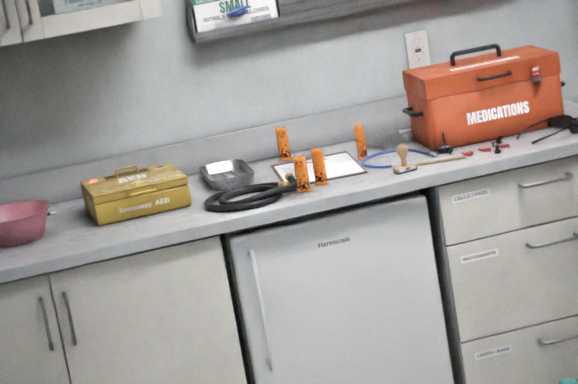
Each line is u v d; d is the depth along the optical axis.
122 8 4.047
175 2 4.420
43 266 3.818
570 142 4.128
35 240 4.028
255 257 3.996
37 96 4.372
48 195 4.420
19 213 4.145
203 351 3.989
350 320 4.098
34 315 3.858
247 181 4.248
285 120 4.571
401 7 4.595
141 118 4.459
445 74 4.257
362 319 4.106
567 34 4.747
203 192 4.263
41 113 4.384
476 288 4.152
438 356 4.183
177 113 4.484
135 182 4.121
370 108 4.616
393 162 4.242
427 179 4.033
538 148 4.121
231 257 4.004
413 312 4.140
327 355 4.100
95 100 4.416
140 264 3.902
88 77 4.398
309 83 4.568
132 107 4.447
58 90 4.384
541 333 4.228
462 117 4.275
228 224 3.919
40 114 4.384
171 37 4.437
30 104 4.371
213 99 4.503
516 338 4.211
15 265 3.810
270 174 4.348
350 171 4.197
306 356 4.085
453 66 4.363
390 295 4.113
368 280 4.089
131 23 4.400
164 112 4.473
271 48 4.518
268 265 4.010
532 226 4.169
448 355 4.192
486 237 4.137
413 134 4.456
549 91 4.317
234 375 4.024
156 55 4.436
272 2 4.418
